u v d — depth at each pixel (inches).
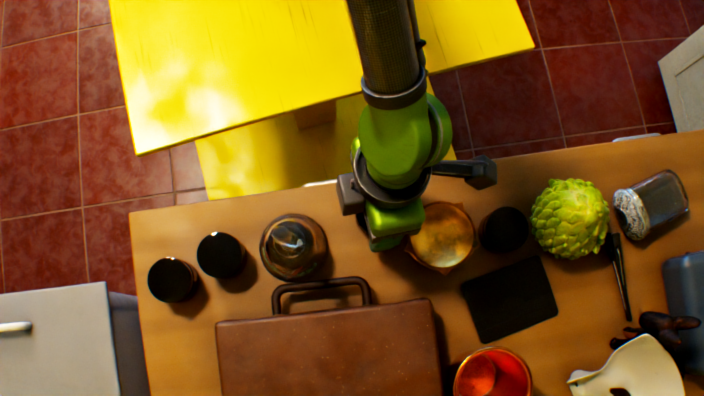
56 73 58.94
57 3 60.54
